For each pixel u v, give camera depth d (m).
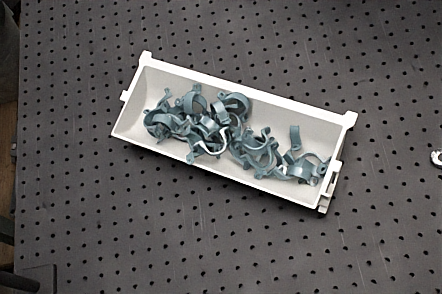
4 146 1.681
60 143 0.870
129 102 0.814
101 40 0.941
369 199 0.738
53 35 0.967
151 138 0.824
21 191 0.847
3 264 1.518
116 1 0.971
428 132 0.760
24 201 0.839
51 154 0.865
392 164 0.751
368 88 0.806
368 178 0.750
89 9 0.979
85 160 0.848
